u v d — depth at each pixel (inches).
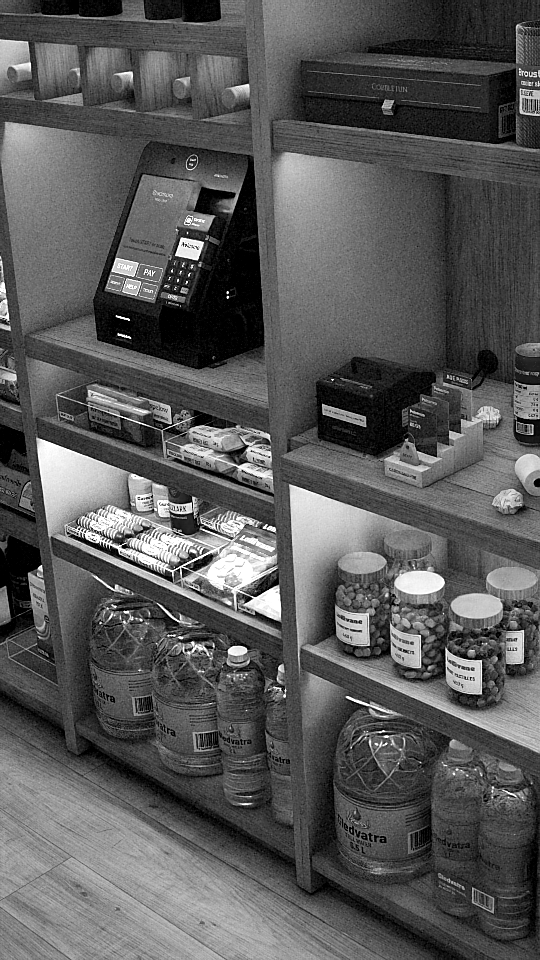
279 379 87.07
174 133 86.70
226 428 101.46
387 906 97.00
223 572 102.70
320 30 81.70
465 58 78.78
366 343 91.59
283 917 101.17
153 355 99.14
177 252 96.20
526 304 91.81
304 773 98.40
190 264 95.08
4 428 127.15
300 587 92.98
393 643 90.55
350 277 88.90
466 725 85.66
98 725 117.96
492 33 86.85
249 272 100.78
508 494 76.78
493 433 87.32
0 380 111.56
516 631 88.75
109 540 109.38
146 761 112.94
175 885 104.95
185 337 97.83
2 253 103.56
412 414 81.69
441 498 79.28
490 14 86.50
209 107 85.03
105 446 102.61
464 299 95.26
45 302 105.93
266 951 98.12
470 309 95.18
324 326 88.31
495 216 91.25
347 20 83.06
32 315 105.38
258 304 98.70
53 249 105.23
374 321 91.61
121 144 107.26
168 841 109.68
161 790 115.70
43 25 92.09
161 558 105.38
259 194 83.06
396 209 90.41
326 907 101.87
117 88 90.32
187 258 95.50
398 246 91.46
